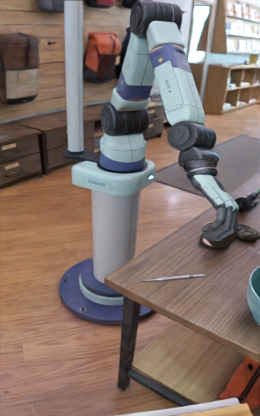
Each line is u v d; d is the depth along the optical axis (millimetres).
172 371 994
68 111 1100
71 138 1161
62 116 2830
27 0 2205
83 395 1091
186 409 427
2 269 1687
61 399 1071
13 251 1826
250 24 4758
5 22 2185
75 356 1245
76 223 2107
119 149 1036
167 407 1058
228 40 4329
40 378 1144
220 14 4059
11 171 2418
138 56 795
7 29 2228
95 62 2777
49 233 1997
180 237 852
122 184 1067
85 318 1407
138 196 1201
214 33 4259
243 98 5493
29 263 1742
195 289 685
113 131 998
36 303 1491
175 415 417
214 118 4690
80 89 1055
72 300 1465
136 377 988
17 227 2039
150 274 723
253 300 552
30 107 2754
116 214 1196
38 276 1656
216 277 720
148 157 3167
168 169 2917
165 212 2267
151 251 797
